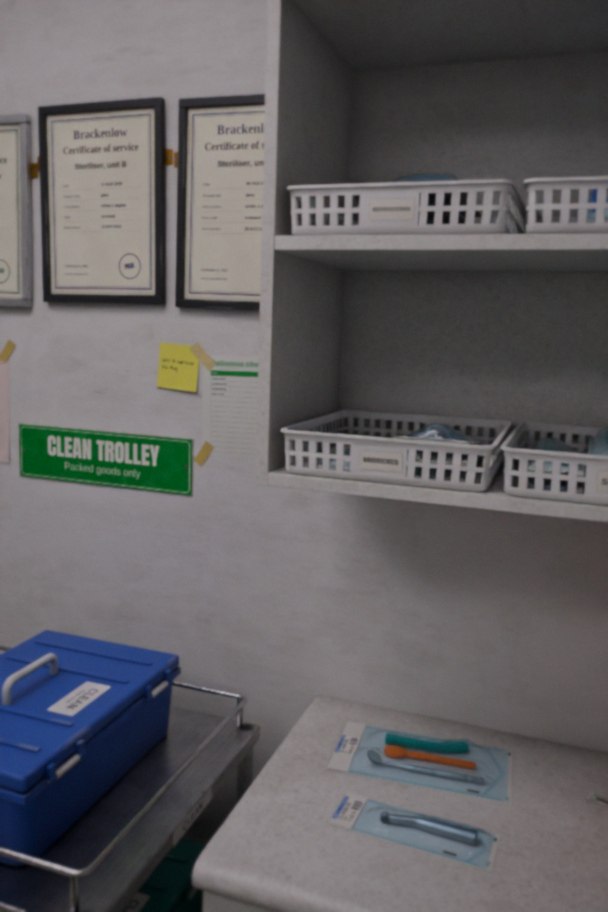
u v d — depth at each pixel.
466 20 0.932
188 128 1.232
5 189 1.362
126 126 1.268
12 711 1.015
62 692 1.075
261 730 1.347
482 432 1.140
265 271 0.911
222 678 1.360
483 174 1.090
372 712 1.245
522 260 0.930
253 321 1.248
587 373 1.080
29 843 0.906
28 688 1.084
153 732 1.163
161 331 1.307
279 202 0.909
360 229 0.870
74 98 1.301
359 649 1.265
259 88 1.193
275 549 1.291
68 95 1.304
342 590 1.260
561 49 1.016
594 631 1.136
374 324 1.172
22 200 1.346
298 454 0.929
